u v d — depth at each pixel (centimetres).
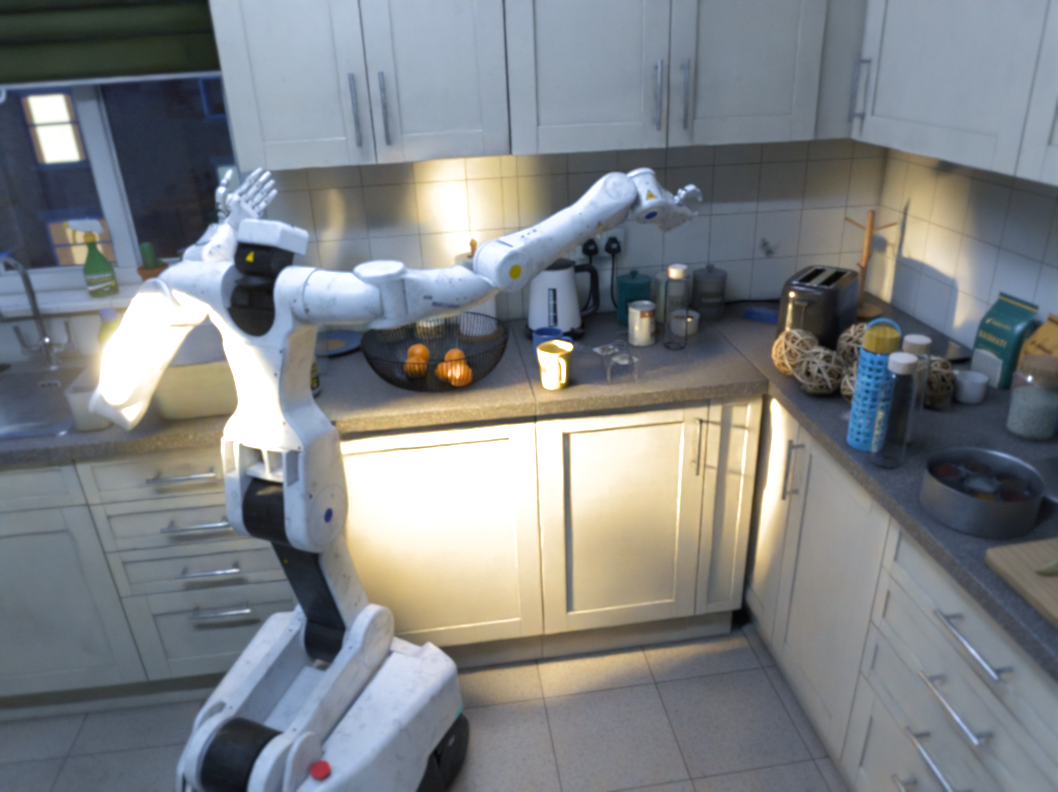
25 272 208.2
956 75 156.7
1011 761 119.0
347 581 169.7
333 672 165.6
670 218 172.7
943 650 134.0
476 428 189.5
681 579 218.5
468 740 198.5
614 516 206.8
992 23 144.9
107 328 195.2
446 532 201.8
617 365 204.4
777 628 207.4
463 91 182.7
